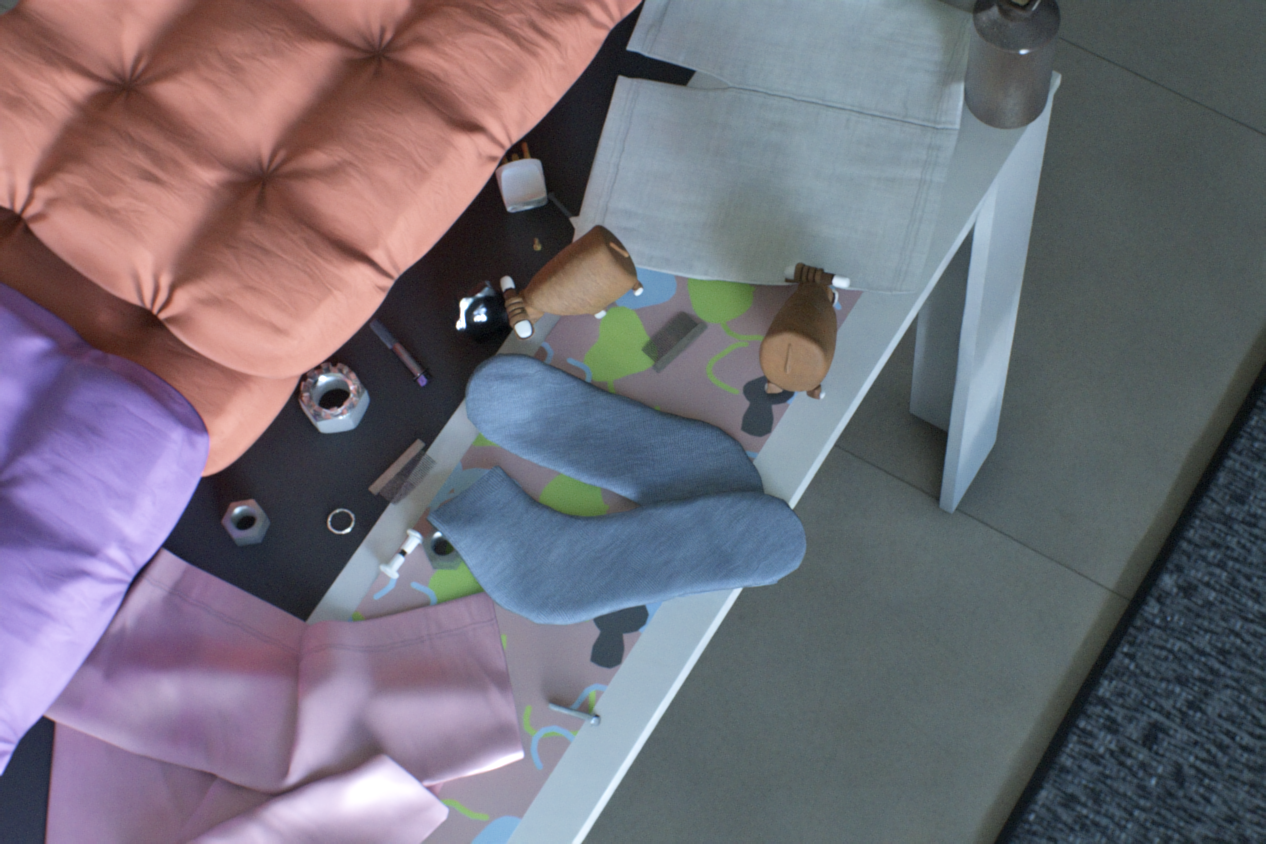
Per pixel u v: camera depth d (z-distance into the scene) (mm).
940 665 2690
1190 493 2772
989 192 2092
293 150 1949
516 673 1903
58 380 1873
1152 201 2934
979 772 2637
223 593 1933
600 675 1901
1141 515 2762
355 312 1920
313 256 1900
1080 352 2850
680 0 2163
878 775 2638
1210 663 2678
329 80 1977
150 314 1974
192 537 1956
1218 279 2888
